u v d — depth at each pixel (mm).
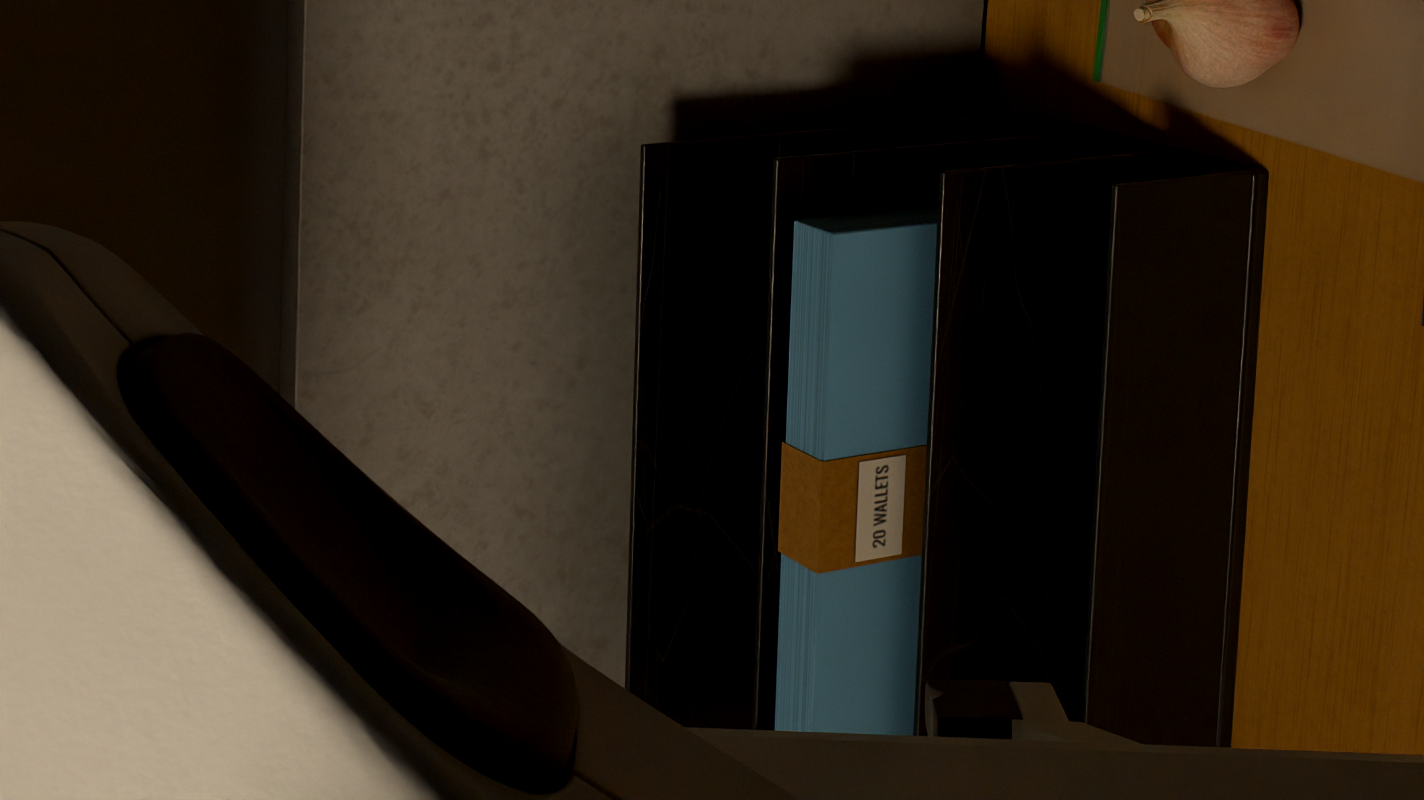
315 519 120
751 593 848
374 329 807
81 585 109
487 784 105
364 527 125
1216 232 765
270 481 119
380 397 812
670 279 815
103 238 774
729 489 838
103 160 770
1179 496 773
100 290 125
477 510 837
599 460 857
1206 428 775
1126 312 752
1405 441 727
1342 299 748
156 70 773
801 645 784
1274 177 772
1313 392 760
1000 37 894
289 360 801
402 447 819
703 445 831
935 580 782
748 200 825
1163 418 765
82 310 121
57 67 758
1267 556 782
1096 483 758
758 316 834
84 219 770
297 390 797
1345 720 754
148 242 782
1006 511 792
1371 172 735
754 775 125
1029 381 789
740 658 850
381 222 801
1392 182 728
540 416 843
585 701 123
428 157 805
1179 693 785
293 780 104
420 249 809
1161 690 781
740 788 123
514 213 824
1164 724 784
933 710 260
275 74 792
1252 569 788
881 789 208
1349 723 753
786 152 830
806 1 864
